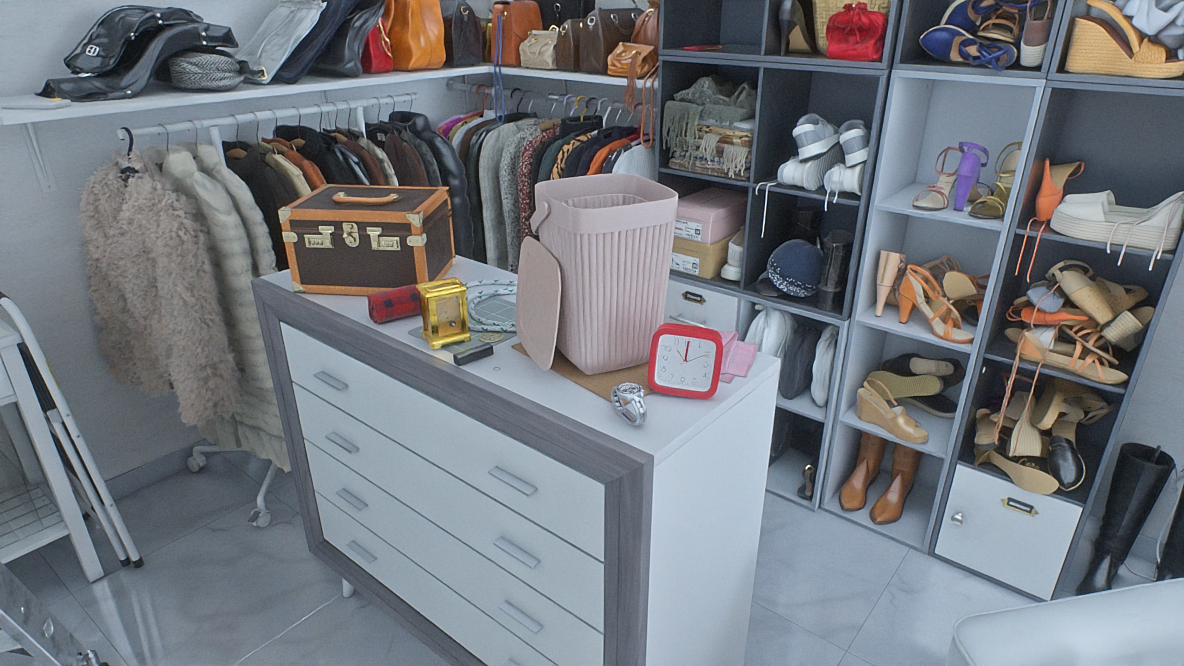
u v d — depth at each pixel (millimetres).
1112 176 1935
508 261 2984
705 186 2657
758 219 2296
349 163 2365
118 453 2491
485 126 2957
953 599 2113
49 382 1900
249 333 2195
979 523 2134
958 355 2347
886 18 1841
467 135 2936
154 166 2037
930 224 2266
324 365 1622
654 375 1208
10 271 2117
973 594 2130
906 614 2062
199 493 2549
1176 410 2082
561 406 1189
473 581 1514
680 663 1373
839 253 2110
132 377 2339
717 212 2366
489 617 1523
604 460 1102
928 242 2288
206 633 1998
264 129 2577
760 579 2183
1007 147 1961
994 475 2060
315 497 1915
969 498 2127
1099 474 1883
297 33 2253
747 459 1350
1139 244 1681
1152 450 2049
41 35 2026
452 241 1766
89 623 2028
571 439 1135
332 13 2306
